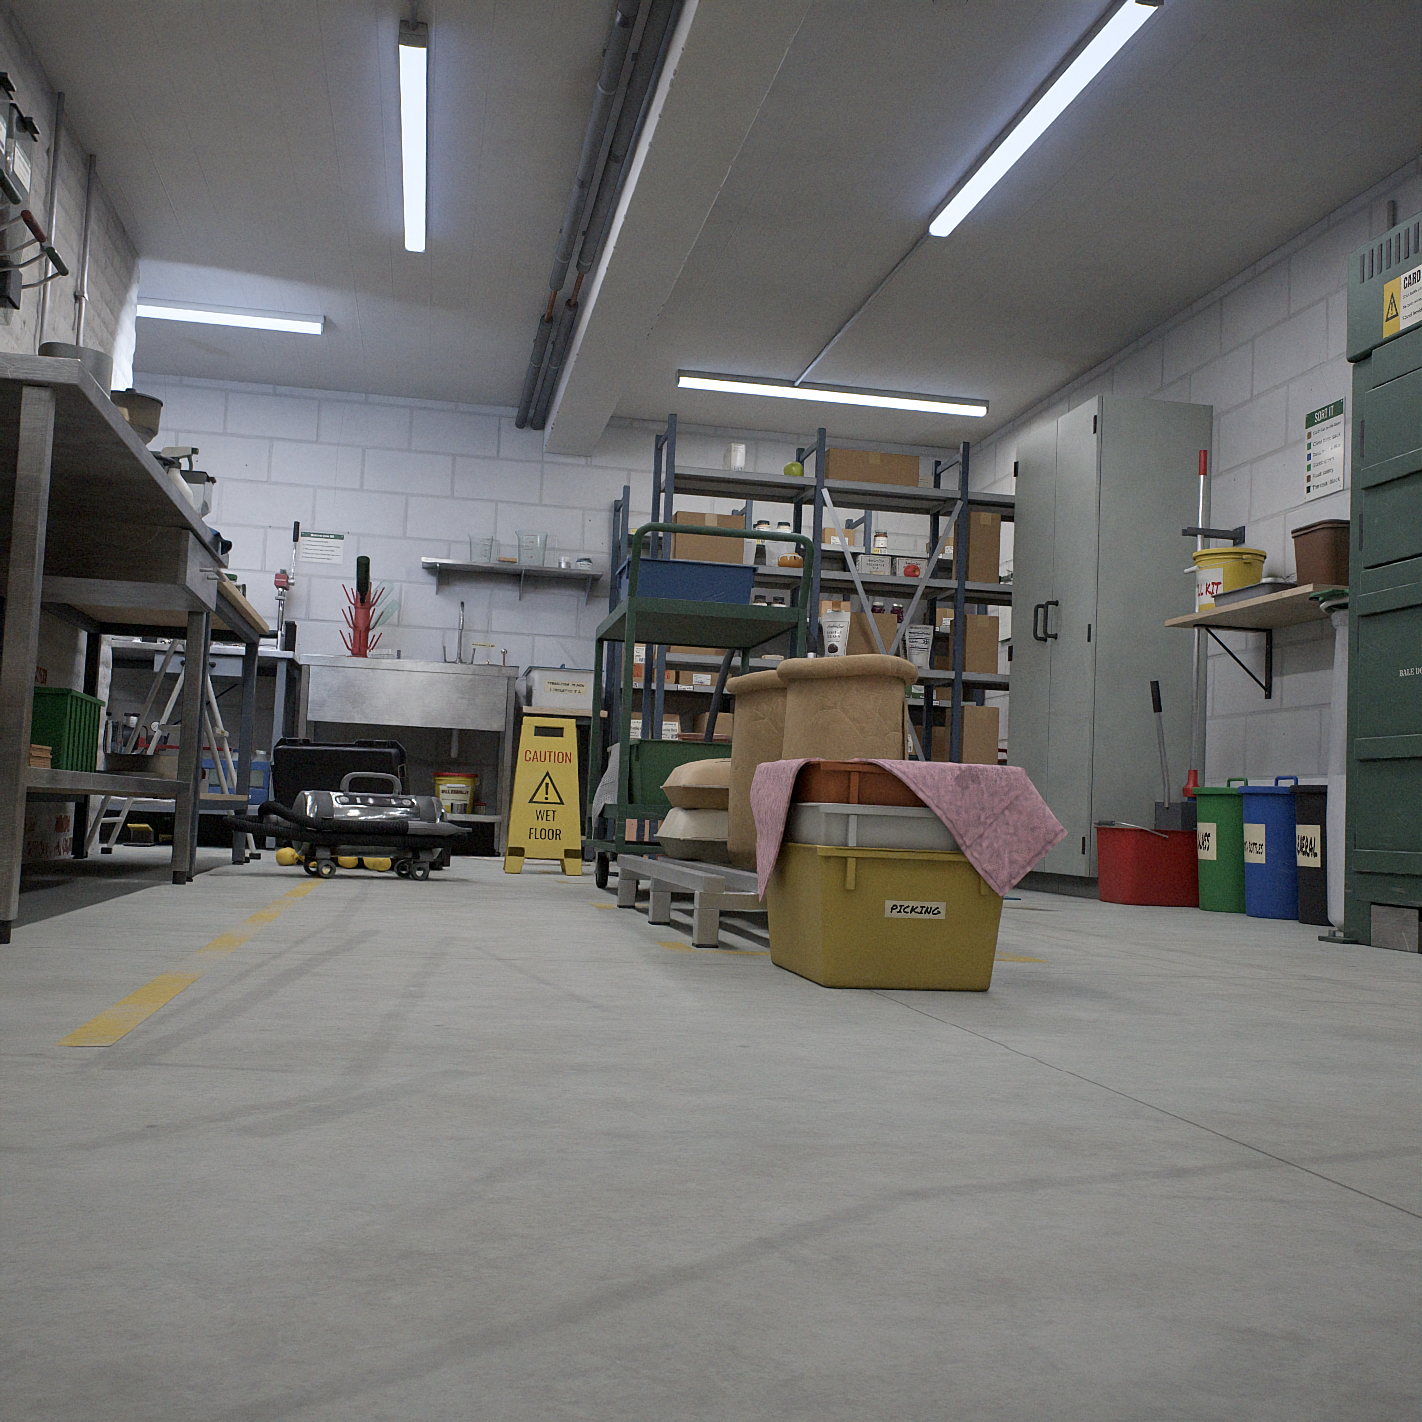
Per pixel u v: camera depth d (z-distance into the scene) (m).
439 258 5.707
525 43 4.078
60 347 2.767
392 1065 1.340
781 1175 0.988
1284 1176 1.051
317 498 7.550
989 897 2.157
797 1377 0.630
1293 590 4.423
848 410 7.556
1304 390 5.036
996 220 5.123
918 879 2.135
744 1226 0.861
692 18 3.500
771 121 4.470
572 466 7.809
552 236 5.439
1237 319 5.487
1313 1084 1.460
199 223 5.463
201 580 3.657
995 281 5.693
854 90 4.259
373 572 7.582
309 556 7.520
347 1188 0.907
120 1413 0.564
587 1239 0.821
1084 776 5.472
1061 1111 1.260
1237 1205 0.961
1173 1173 1.045
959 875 2.147
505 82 4.302
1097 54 3.879
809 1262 0.796
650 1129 1.115
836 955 2.116
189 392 7.460
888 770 2.108
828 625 6.249
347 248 5.645
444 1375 0.615
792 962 2.300
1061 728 5.693
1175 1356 0.676
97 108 4.579
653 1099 1.234
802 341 6.503
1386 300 3.568
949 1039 1.661
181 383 7.457
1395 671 3.434
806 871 2.197
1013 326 6.191
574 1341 0.661
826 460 6.259
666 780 3.768
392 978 2.010
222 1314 0.676
